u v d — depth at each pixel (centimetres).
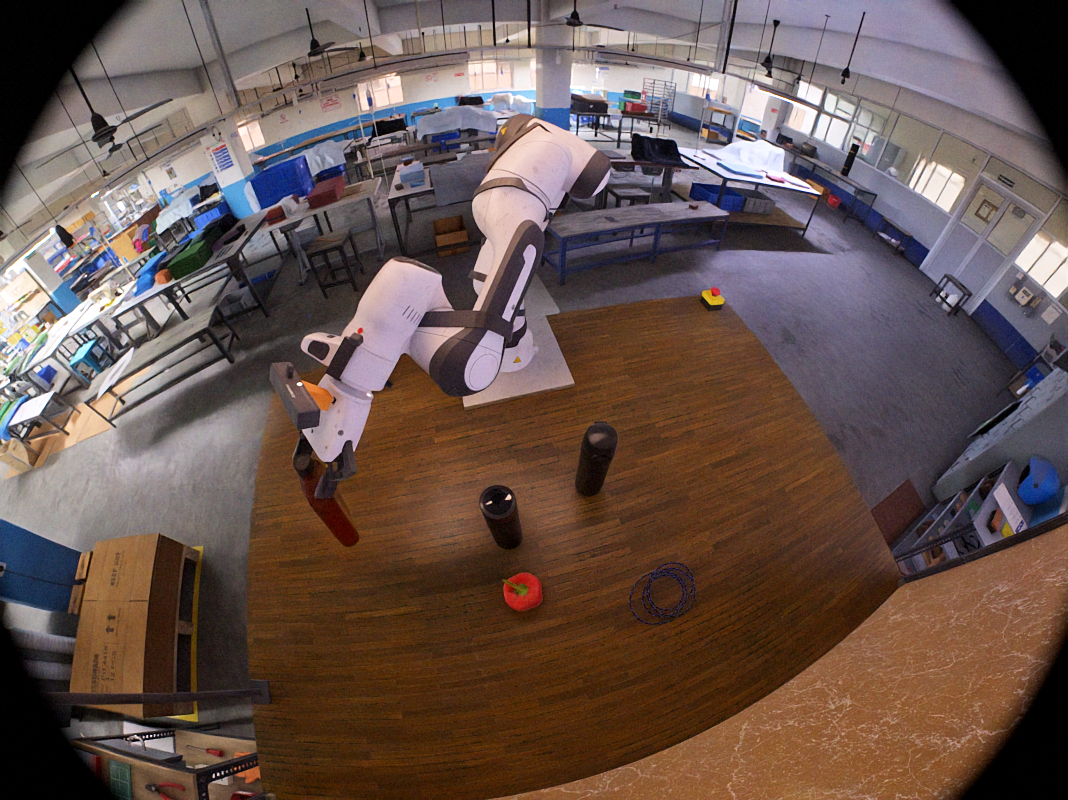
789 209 460.1
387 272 39.7
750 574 69.6
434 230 301.5
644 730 50.7
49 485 149.2
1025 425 86.4
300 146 593.6
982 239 261.0
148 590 97.8
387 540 76.8
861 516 74.5
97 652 70.0
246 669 109.8
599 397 101.7
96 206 146.6
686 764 38.6
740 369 108.5
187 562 137.5
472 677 58.8
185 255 197.8
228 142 345.7
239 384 224.7
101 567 97.3
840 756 21.6
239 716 93.9
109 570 97.8
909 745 15.6
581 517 81.0
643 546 76.1
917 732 16.4
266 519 77.3
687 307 127.4
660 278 290.5
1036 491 69.0
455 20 340.2
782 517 77.5
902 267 387.9
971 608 27.9
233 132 350.2
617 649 62.2
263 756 40.3
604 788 39.1
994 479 100.5
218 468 179.3
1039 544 23.3
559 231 248.4
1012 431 95.0
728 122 742.3
